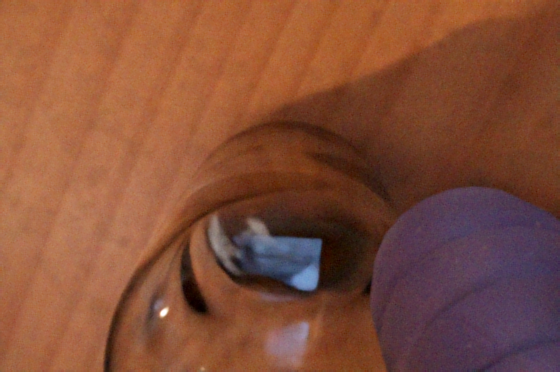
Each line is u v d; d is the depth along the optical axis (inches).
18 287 5.37
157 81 4.96
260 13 4.84
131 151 5.09
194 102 5.00
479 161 5.14
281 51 4.92
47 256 5.30
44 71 4.94
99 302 5.41
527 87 5.00
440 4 4.84
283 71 4.95
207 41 4.89
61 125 5.04
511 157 5.14
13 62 4.92
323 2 4.83
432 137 5.09
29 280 5.35
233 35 4.88
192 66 4.94
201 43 4.89
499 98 5.02
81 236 5.26
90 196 5.18
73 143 5.07
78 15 4.84
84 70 4.94
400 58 4.94
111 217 5.23
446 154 5.12
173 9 4.83
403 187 5.19
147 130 5.05
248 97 5.00
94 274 5.35
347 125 5.06
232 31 4.88
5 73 4.94
